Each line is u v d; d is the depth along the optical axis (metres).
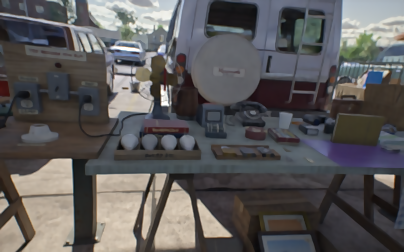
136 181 2.281
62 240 1.573
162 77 1.300
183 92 1.414
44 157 0.835
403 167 1.039
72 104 1.141
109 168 0.831
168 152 0.891
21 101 1.068
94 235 1.608
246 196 1.759
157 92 1.321
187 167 0.880
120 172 0.841
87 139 0.965
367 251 1.718
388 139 1.311
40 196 1.984
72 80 1.114
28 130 1.010
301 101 3.147
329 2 2.916
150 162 0.869
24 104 1.073
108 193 2.068
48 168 2.408
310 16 2.763
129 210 1.875
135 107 5.132
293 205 1.716
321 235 1.558
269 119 1.663
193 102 1.436
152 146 0.918
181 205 1.980
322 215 1.914
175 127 1.094
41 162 2.515
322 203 1.941
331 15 2.946
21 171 2.330
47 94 1.114
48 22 3.689
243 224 1.649
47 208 1.852
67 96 1.095
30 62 1.071
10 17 3.550
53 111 1.137
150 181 1.584
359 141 1.266
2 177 1.431
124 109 4.881
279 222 1.547
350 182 2.661
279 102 3.094
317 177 2.694
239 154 0.956
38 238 1.584
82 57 1.095
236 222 1.763
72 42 3.656
